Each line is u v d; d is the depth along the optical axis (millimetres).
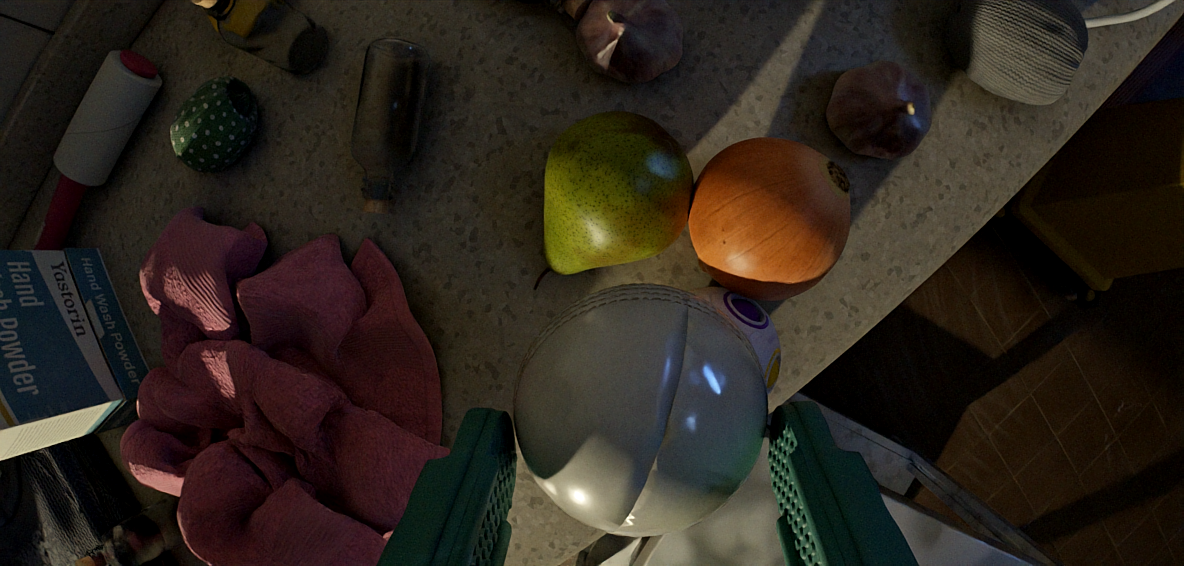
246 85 316
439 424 317
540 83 307
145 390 298
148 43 340
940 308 1114
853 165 289
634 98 301
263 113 329
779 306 297
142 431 290
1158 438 1048
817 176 220
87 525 312
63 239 340
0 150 301
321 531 272
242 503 282
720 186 233
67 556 315
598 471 119
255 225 327
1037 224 939
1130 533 1065
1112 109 807
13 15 252
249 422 274
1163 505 1049
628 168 229
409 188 318
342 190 323
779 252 224
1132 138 724
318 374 310
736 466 125
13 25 257
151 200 344
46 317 282
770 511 494
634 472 117
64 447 328
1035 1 220
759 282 237
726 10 293
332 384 310
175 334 315
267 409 272
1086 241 876
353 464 293
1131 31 261
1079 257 927
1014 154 277
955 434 1119
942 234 285
